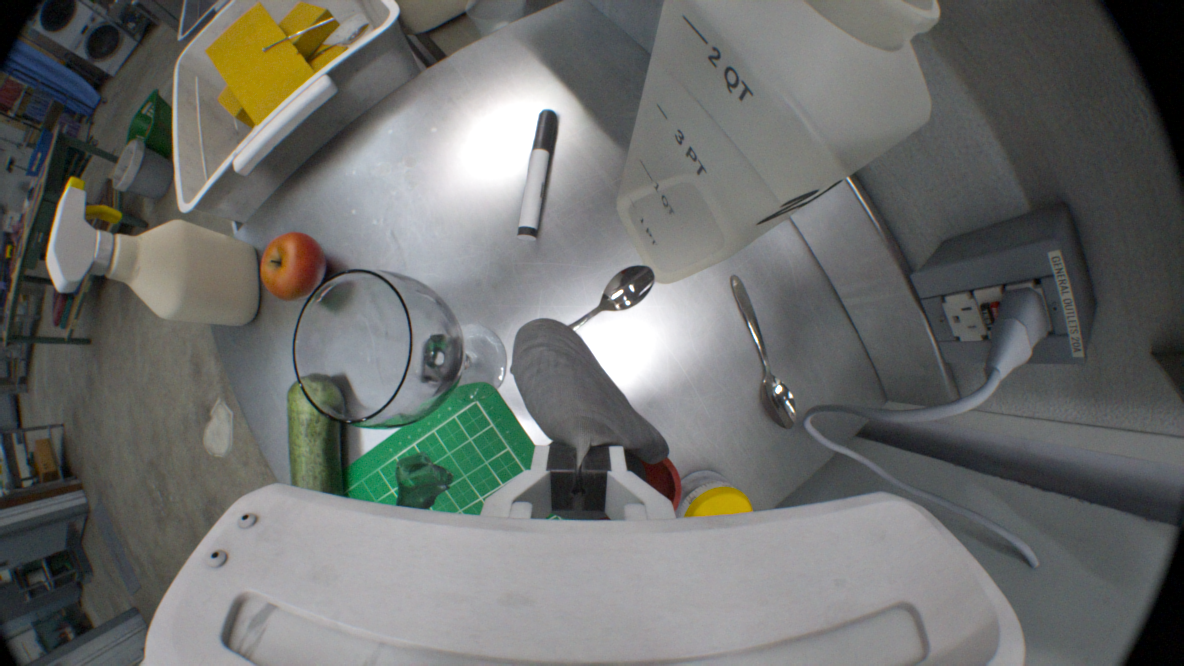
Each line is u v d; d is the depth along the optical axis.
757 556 0.069
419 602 0.059
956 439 0.268
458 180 0.335
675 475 0.237
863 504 0.078
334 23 0.386
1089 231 0.059
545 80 0.335
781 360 0.325
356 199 0.337
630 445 0.152
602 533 0.079
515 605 0.061
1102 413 0.070
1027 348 0.090
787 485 0.323
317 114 0.327
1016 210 0.108
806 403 0.324
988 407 0.191
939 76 0.110
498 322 0.332
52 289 1.380
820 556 0.065
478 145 0.335
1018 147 0.086
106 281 1.320
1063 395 0.107
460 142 0.335
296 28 0.355
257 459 1.256
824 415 0.323
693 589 0.063
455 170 0.335
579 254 0.331
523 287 0.332
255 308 0.331
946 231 0.174
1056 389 0.113
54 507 0.899
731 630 0.053
